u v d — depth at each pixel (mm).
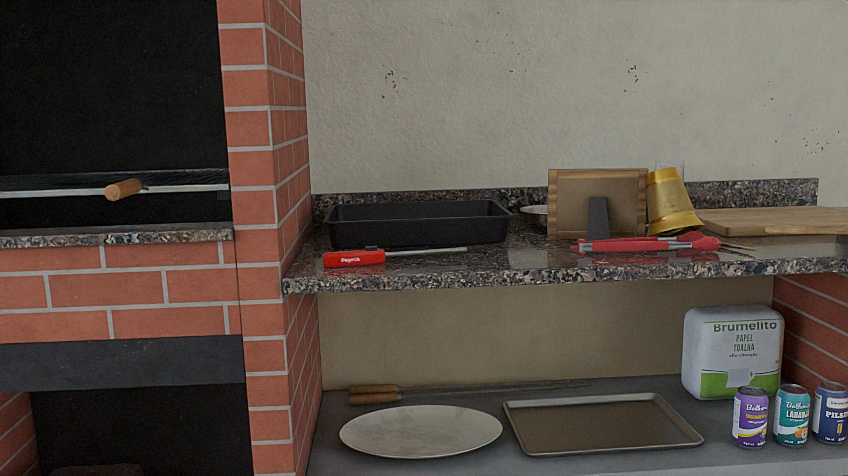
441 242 1429
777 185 1765
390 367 1819
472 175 1736
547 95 1709
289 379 1242
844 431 1440
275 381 1233
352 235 1412
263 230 1181
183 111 1610
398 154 1716
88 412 1734
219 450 1773
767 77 1731
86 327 1195
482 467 1408
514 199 1733
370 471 1405
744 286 1833
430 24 1662
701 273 1229
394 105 1693
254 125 1147
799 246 1332
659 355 1856
